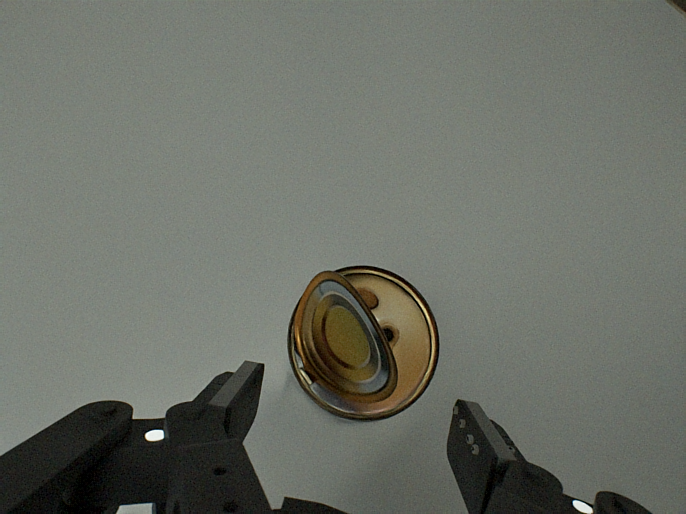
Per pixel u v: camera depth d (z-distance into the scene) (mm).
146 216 276
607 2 403
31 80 303
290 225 285
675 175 337
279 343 256
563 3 396
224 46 333
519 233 303
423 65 350
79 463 75
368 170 307
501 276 289
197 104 311
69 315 249
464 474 120
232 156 299
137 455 88
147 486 89
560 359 272
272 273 272
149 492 90
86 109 299
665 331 288
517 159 326
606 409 264
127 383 239
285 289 269
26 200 271
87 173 282
